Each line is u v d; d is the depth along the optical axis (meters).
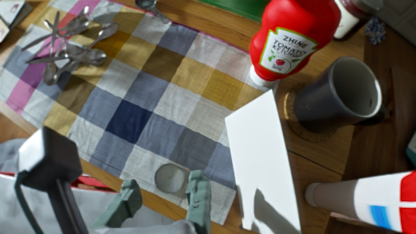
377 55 1.281
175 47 0.309
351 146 1.077
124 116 0.276
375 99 0.208
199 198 0.171
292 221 0.173
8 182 0.325
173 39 0.312
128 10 0.322
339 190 0.201
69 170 0.084
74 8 0.319
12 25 0.304
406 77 0.439
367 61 1.252
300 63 0.226
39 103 0.270
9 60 0.285
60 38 0.284
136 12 0.322
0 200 0.313
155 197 0.253
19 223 0.307
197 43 0.313
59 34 0.285
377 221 0.149
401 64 1.293
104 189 0.927
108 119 0.273
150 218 0.337
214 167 0.267
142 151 0.266
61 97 0.275
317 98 0.227
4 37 0.296
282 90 0.305
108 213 0.161
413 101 0.421
